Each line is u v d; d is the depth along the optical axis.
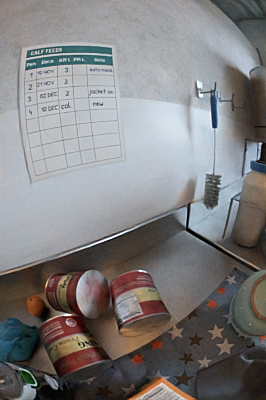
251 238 0.361
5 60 0.113
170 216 0.449
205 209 0.555
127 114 0.295
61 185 0.275
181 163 0.428
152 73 0.282
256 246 0.373
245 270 0.306
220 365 0.114
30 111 0.194
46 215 0.276
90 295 0.222
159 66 0.282
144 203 0.402
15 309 0.234
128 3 0.142
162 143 0.369
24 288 0.268
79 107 0.239
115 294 0.234
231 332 0.174
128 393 0.098
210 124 0.448
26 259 0.273
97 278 0.255
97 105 0.255
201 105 0.399
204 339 0.180
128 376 0.132
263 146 0.289
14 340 0.134
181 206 0.477
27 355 0.129
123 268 0.385
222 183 0.611
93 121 0.264
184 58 0.304
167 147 0.381
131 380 0.124
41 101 0.197
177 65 0.304
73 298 0.197
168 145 0.381
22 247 0.262
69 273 0.251
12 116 0.179
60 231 0.303
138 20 0.190
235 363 0.103
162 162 0.389
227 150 0.560
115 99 0.268
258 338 0.134
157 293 0.233
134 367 0.149
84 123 0.256
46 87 0.190
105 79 0.239
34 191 0.249
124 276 0.255
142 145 0.341
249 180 0.334
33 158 0.228
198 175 0.491
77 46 0.176
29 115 0.196
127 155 0.330
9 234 0.239
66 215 0.300
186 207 0.479
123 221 0.384
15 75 0.145
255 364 0.080
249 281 0.187
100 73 0.228
